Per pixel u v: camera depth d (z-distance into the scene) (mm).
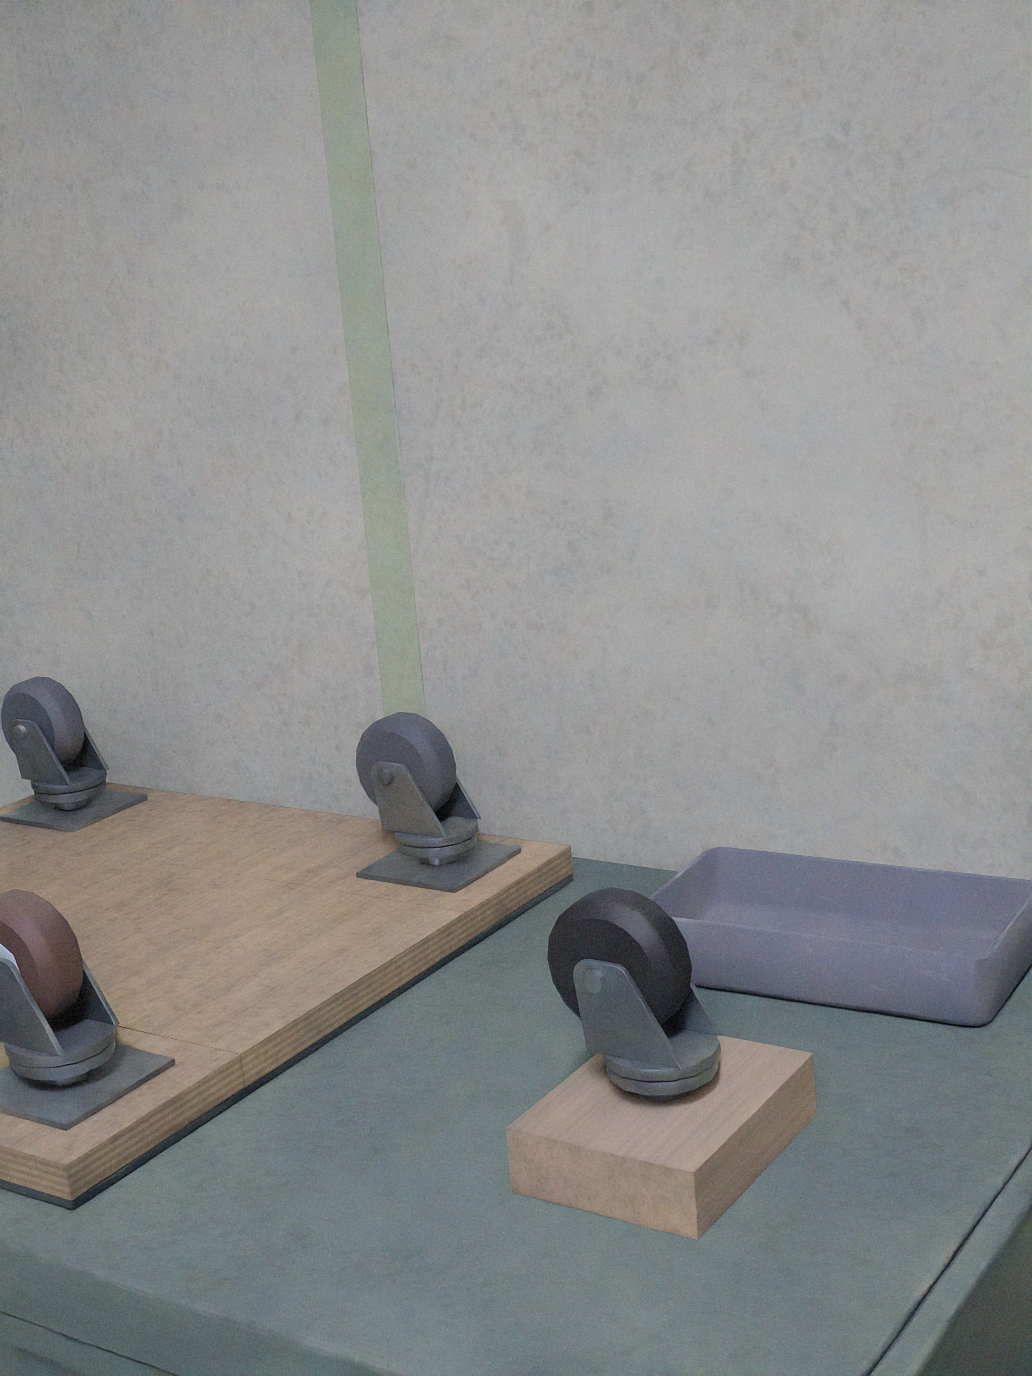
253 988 776
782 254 822
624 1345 550
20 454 1109
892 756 856
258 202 967
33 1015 682
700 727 907
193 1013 757
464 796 895
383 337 945
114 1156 665
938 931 810
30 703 1008
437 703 990
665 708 915
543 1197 631
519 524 933
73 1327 626
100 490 1081
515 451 923
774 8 796
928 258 788
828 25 785
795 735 880
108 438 1067
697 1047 639
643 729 925
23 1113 679
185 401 1029
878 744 859
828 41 787
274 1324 575
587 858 963
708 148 828
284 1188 654
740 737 897
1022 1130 650
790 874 840
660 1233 606
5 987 687
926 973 728
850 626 851
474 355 921
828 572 850
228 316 997
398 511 968
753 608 875
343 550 997
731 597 880
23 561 1131
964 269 781
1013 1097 673
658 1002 629
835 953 746
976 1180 621
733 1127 619
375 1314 576
